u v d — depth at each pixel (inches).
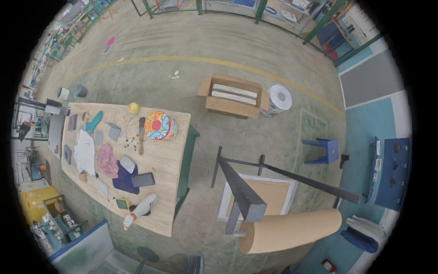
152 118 17.69
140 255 51.39
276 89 40.97
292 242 8.17
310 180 20.74
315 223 8.99
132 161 22.78
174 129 20.52
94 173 22.58
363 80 29.70
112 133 22.76
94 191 22.46
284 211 26.10
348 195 9.43
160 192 22.61
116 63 55.95
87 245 26.18
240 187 10.55
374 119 25.57
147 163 22.78
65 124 23.06
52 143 24.37
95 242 34.17
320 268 28.48
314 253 44.85
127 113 23.09
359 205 28.12
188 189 51.63
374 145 25.31
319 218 9.49
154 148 22.88
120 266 37.34
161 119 17.68
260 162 53.95
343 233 24.66
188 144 43.38
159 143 22.91
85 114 23.13
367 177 28.39
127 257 49.68
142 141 22.66
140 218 22.37
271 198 25.76
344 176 50.50
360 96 36.73
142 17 57.72
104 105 23.18
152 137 17.60
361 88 33.94
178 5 49.81
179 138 22.94
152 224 22.34
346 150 53.11
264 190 25.83
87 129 22.38
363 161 34.67
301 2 23.11
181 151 22.87
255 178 26.40
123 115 23.08
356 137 43.59
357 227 17.18
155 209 22.48
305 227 8.84
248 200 7.67
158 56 55.84
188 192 50.92
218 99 36.70
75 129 22.80
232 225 11.24
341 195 10.99
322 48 56.24
